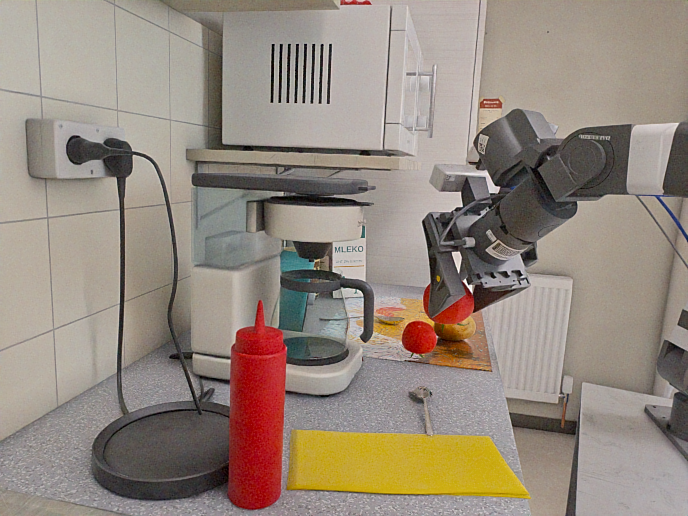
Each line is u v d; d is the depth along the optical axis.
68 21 0.676
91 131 0.674
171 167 0.949
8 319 0.621
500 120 0.525
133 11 0.806
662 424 0.854
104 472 0.537
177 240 0.990
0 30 0.579
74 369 0.740
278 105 1.002
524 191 0.502
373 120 0.968
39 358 0.673
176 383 0.803
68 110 0.689
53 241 0.681
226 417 0.673
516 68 2.352
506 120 0.523
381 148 0.974
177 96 0.949
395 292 1.457
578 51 2.287
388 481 0.572
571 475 1.045
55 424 0.666
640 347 2.428
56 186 0.679
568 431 2.555
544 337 2.423
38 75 0.636
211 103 1.081
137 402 0.735
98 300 0.779
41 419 0.677
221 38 1.101
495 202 0.697
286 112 1.001
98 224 0.765
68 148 0.632
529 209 0.499
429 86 1.317
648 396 0.986
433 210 1.557
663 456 0.774
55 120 0.615
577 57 2.292
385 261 1.613
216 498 0.534
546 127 0.519
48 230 0.671
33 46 0.625
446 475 0.588
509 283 0.579
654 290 2.376
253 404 0.497
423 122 1.320
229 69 1.011
